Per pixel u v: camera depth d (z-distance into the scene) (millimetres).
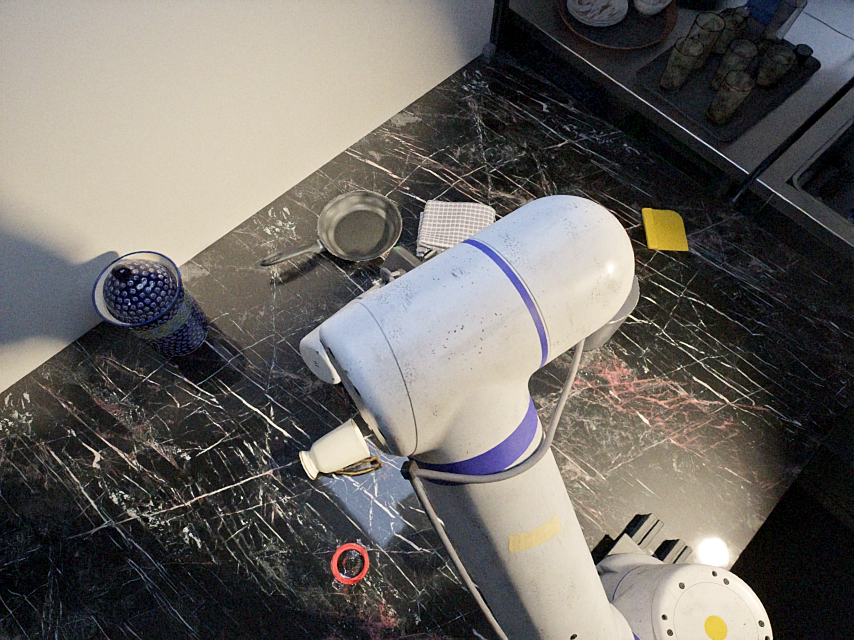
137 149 989
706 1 1643
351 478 1082
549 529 501
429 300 410
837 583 1791
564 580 531
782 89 1489
